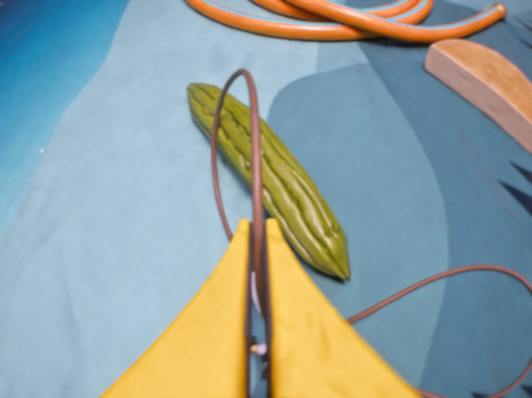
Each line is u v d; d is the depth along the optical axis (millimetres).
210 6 386
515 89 302
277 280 109
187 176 302
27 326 246
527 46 385
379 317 244
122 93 351
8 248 278
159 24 401
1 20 470
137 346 241
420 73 349
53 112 346
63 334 244
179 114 333
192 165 307
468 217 274
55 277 265
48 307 254
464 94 329
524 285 243
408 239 269
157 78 357
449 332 234
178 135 322
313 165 302
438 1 418
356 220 278
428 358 227
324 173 298
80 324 248
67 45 399
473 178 291
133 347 240
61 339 242
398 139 311
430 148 306
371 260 263
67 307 254
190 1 402
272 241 136
